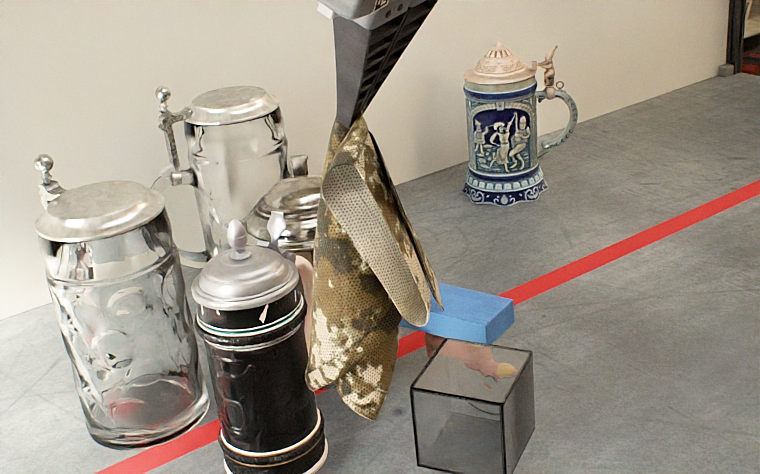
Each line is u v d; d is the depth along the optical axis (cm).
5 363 98.8
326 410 85.4
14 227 105.4
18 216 105.3
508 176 121.3
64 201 78.2
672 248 107.0
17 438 86.3
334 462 78.5
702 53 159.4
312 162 124.0
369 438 81.0
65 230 75.1
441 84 131.6
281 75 117.6
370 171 56.8
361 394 63.8
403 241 58.6
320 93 121.5
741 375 83.8
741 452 74.5
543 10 137.4
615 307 96.5
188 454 81.6
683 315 93.8
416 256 60.9
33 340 102.7
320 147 124.0
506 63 117.4
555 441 78.1
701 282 99.4
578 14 141.4
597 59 146.4
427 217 121.6
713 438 76.4
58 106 103.9
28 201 105.4
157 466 80.4
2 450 84.9
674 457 74.8
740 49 161.4
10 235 105.5
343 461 78.5
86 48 103.6
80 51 103.4
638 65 151.8
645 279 101.2
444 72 131.2
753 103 148.4
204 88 112.6
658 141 137.7
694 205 116.7
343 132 59.0
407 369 90.1
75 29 102.4
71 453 83.4
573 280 102.6
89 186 81.0
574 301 98.5
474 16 131.0
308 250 83.4
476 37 132.3
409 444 79.7
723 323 91.7
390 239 59.6
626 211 117.1
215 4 110.1
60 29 101.5
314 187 85.3
